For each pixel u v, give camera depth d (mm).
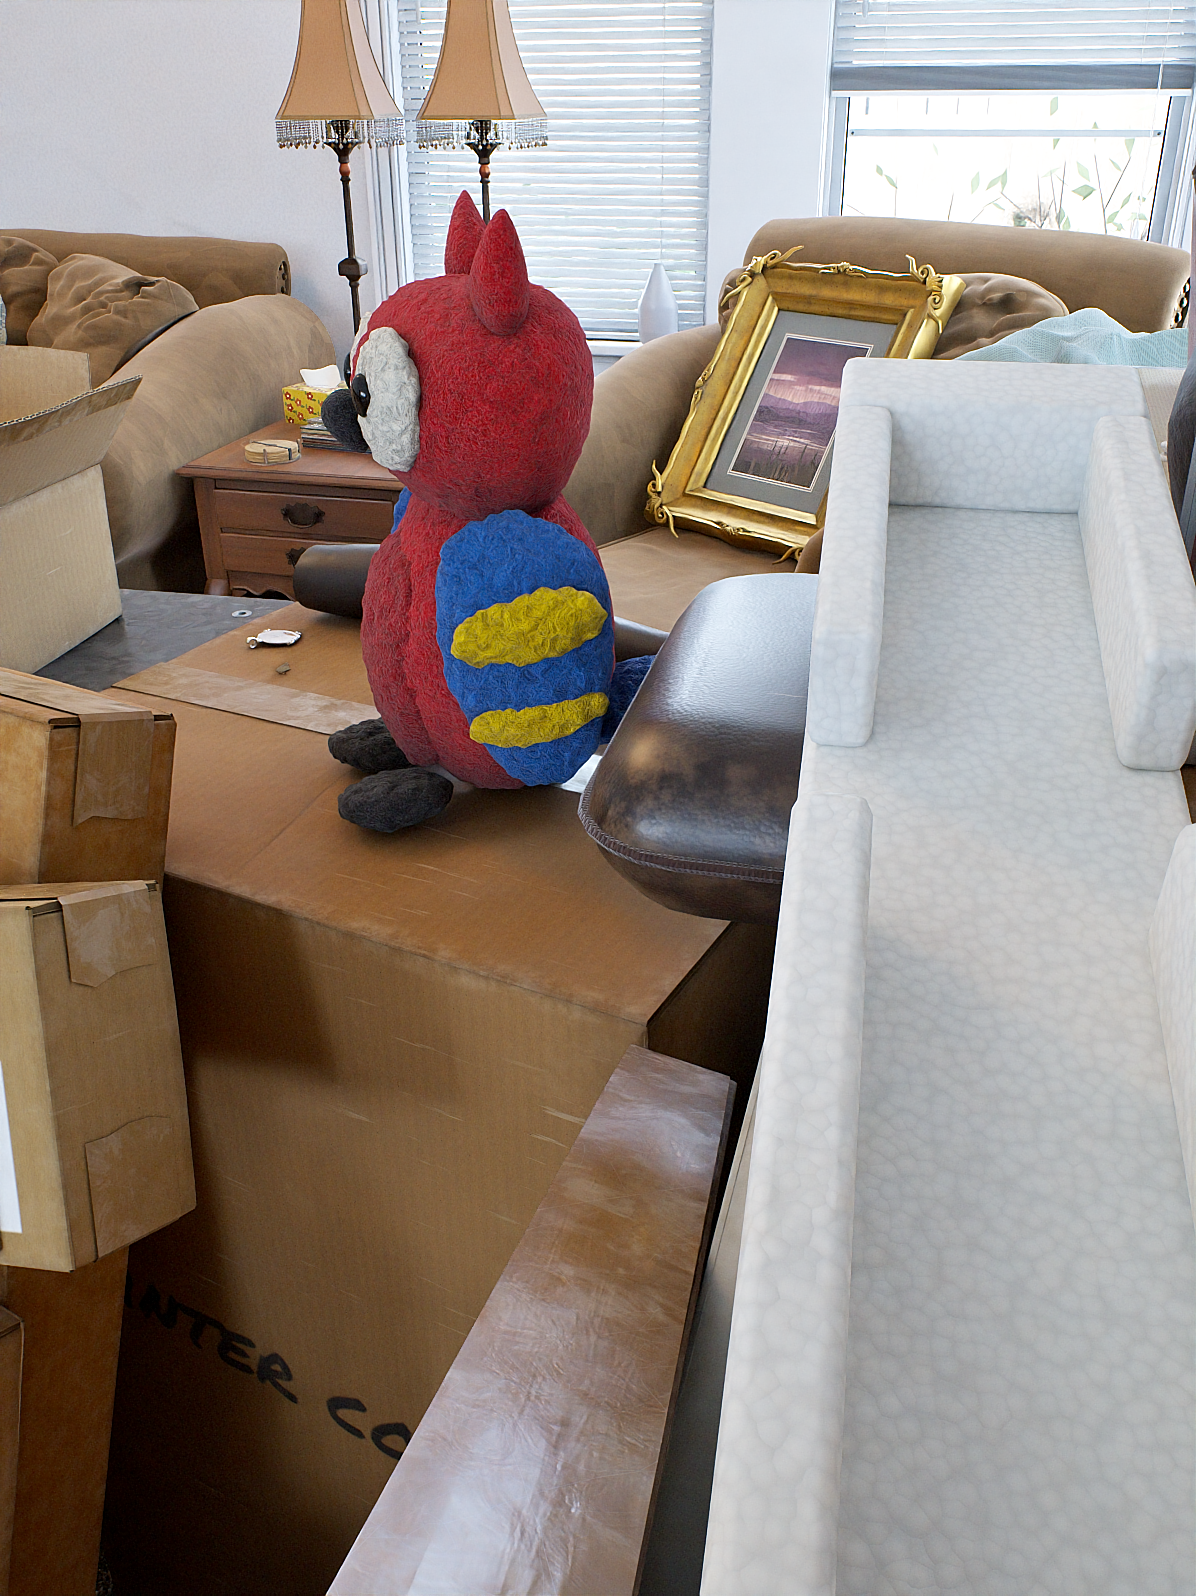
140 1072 589
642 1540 258
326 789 809
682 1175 455
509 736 692
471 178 3078
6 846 655
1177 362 1800
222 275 3104
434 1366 798
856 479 482
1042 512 547
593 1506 261
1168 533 445
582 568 677
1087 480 521
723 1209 418
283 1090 758
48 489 1149
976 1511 260
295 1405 892
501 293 630
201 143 3177
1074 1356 282
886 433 511
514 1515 251
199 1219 855
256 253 3097
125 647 1207
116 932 582
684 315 3090
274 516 2552
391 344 647
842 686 422
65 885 608
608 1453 280
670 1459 342
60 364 1201
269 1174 798
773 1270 253
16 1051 554
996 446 532
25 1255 563
